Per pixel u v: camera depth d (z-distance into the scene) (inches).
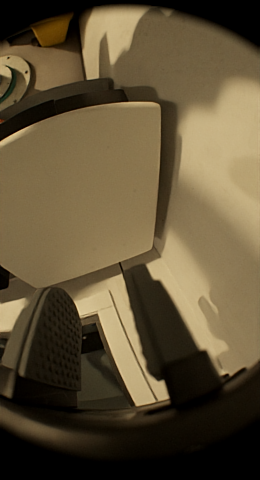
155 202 11.37
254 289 5.56
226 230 7.19
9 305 16.25
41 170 6.08
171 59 3.39
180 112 6.27
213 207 7.72
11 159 4.78
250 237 5.47
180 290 16.92
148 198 10.72
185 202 10.54
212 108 4.15
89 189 8.27
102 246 13.09
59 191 7.51
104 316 15.28
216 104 3.78
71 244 11.28
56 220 8.94
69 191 7.80
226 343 8.47
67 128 5.05
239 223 6.03
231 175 5.44
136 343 13.15
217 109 3.94
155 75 5.49
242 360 5.90
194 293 13.48
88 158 6.74
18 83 12.67
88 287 18.46
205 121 5.11
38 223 8.44
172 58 3.27
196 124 5.80
